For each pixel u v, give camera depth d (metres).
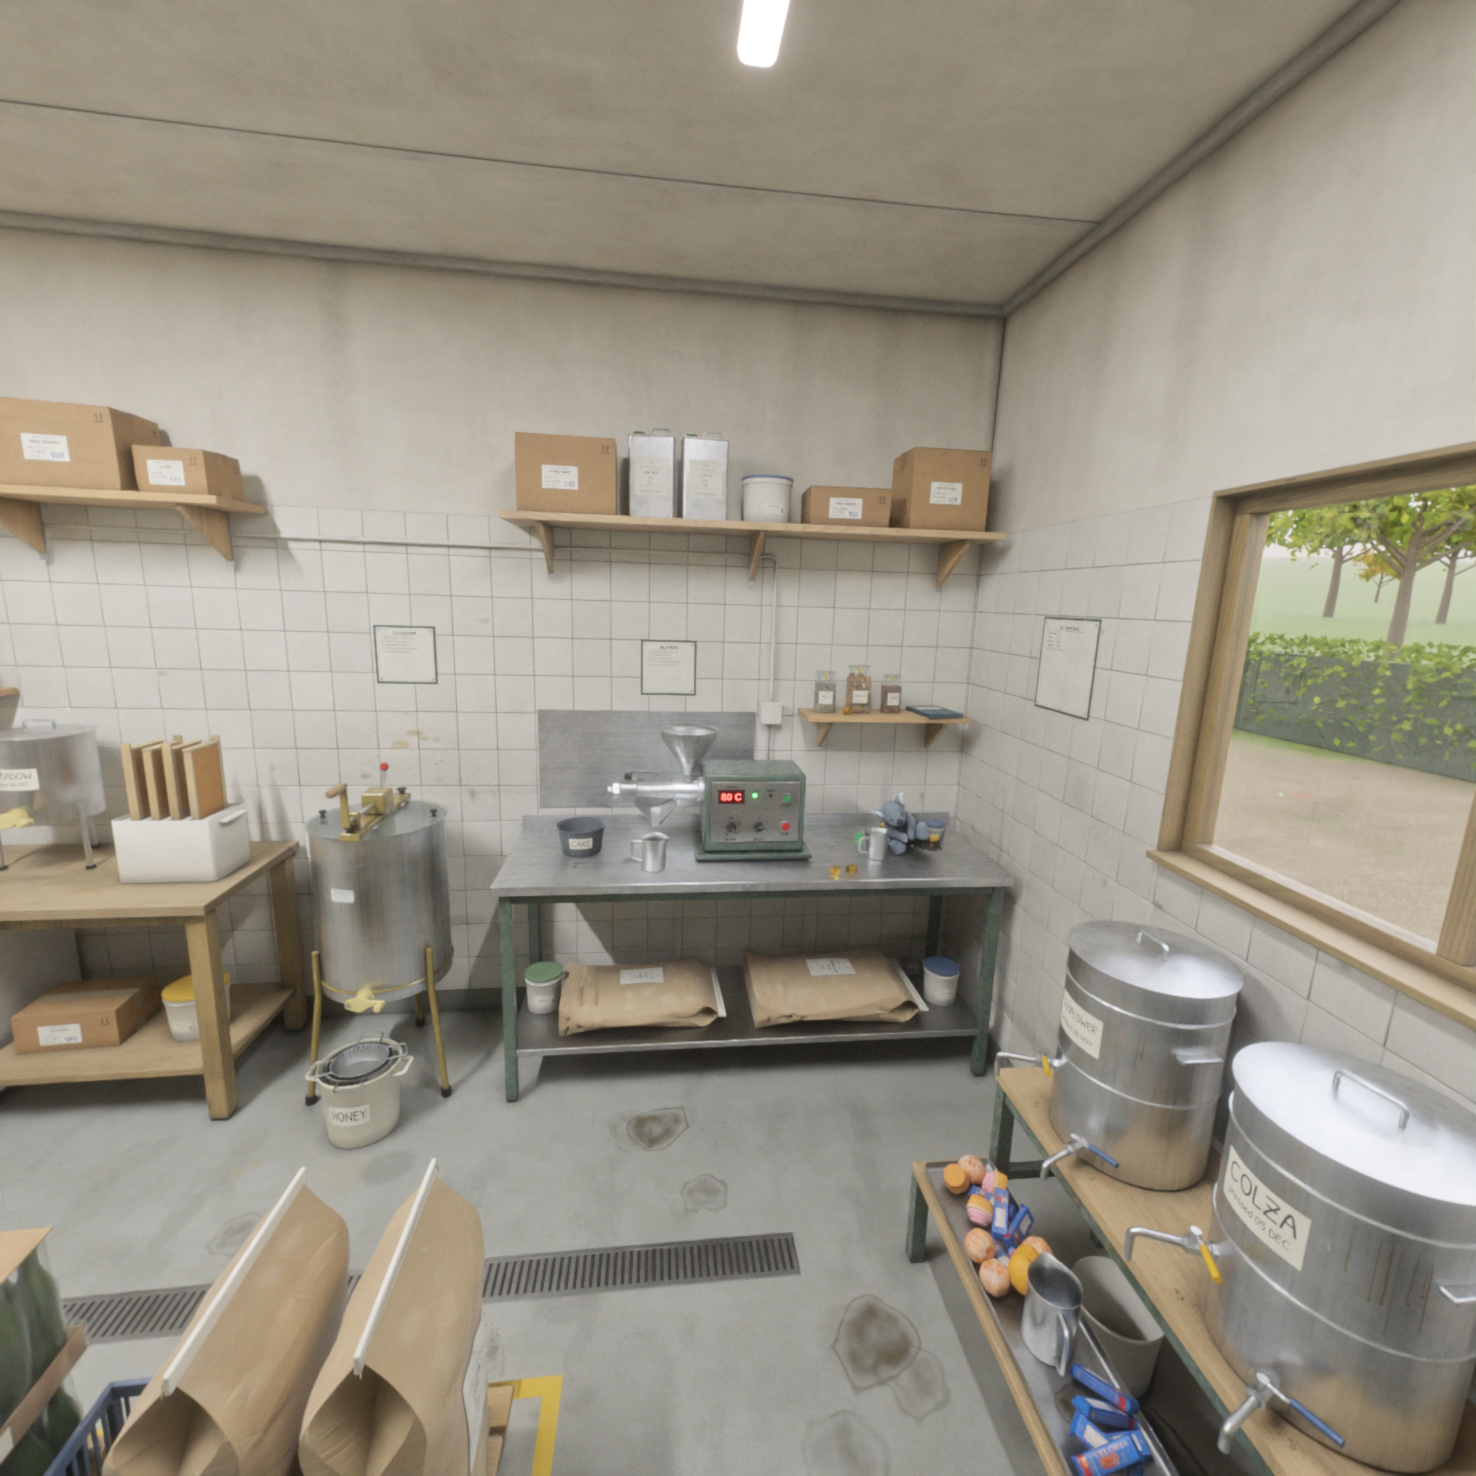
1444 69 1.240
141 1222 2.014
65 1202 2.074
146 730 2.672
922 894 2.542
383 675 2.730
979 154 1.812
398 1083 2.376
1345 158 1.409
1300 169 1.505
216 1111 2.380
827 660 2.931
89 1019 2.419
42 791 2.354
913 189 1.970
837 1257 1.959
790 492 2.586
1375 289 1.345
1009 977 2.668
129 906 2.191
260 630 2.652
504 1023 2.442
